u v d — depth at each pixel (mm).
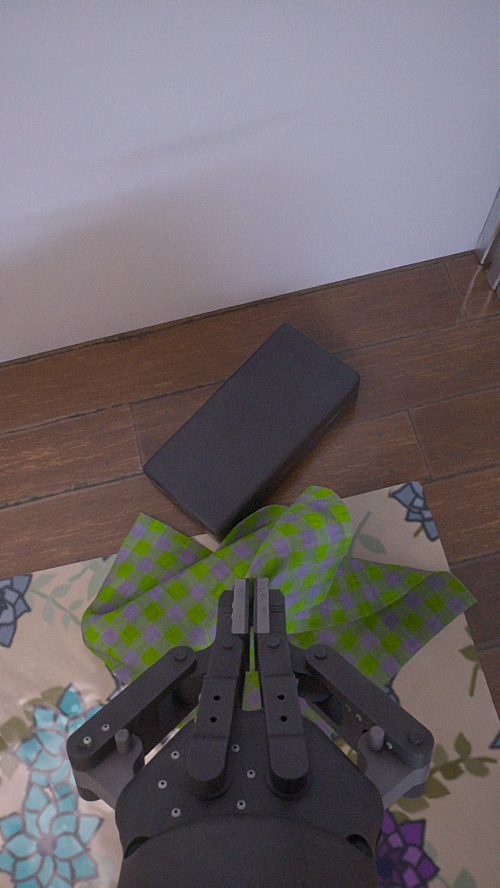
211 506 404
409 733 211
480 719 385
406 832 367
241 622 263
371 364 471
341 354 476
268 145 354
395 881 359
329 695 249
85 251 400
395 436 451
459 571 416
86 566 433
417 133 371
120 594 412
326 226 432
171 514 443
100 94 301
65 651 415
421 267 497
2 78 282
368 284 495
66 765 391
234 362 479
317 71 317
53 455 464
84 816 381
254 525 427
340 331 482
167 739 393
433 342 474
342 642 404
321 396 424
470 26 311
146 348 489
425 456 444
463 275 492
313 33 297
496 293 483
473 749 379
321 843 162
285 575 317
